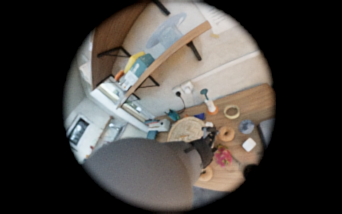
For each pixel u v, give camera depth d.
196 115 0.525
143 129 1.901
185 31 0.273
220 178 0.203
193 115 0.559
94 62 0.269
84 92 1.198
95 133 1.367
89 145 1.150
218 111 0.431
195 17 0.209
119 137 1.406
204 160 0.121
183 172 0.052
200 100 0.603
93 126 1.377
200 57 0.343
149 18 0.243
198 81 0.475
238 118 0.314
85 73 0.349
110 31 0.196
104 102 1.316
